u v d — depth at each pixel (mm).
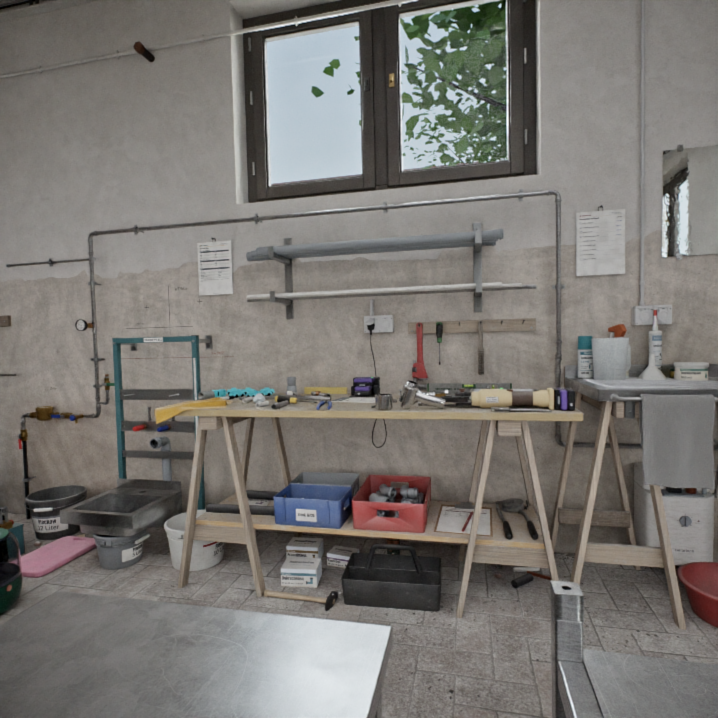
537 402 1735
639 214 2194
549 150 2268
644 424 1589
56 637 724
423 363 2388
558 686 534
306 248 2342
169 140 2724
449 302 2407
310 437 2613
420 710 1360
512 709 1356
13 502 3107
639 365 2195
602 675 512
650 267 2192
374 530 1940
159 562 2342
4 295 3042
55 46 2868
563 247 2273
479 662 1558
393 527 1920
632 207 2199
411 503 1992
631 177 2194
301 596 1956
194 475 2041
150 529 2774
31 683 624
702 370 1918
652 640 1650
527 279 2317
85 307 2907
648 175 2178
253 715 558
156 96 2730
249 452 2548
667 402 1571
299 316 2594
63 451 2996
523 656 1582
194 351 2574
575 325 2277
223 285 2676
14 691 611
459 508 2161
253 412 1902
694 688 490
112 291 2857
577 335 2277
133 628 742
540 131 2275
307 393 2501
